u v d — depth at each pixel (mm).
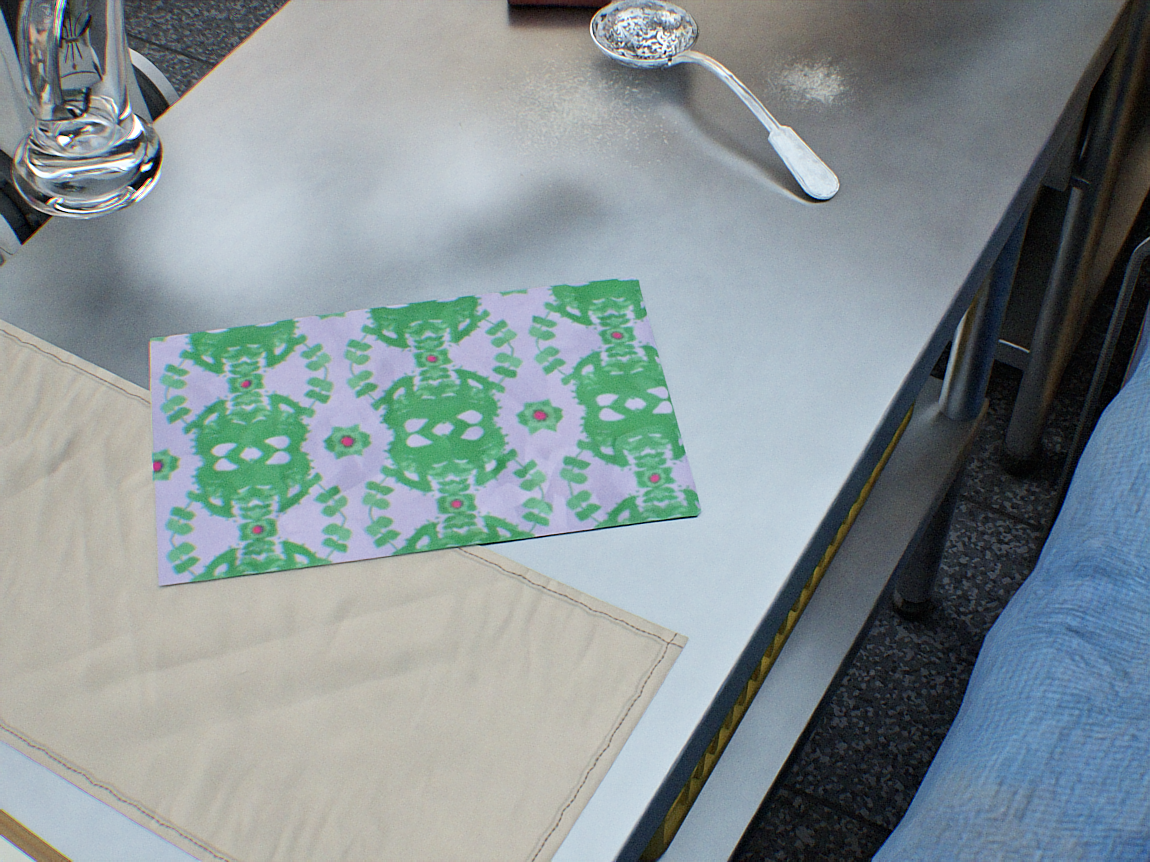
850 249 1064
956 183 1108
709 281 1042
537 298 1023
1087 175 1610
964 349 1507
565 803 820
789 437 969
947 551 1855
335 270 1035
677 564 911
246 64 1156
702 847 1294
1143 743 694
